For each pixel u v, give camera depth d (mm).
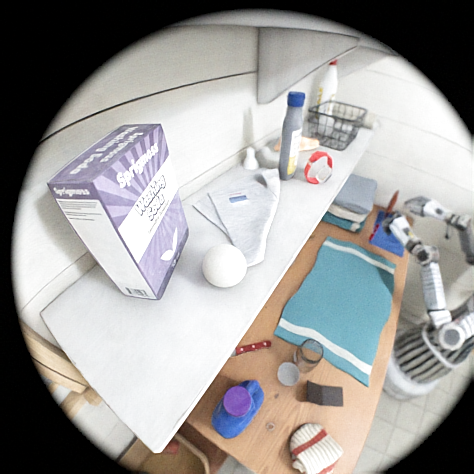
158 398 247
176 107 386
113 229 219
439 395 1354
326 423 588
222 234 438
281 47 457
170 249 352
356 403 622
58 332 289
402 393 1255
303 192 547
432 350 1035
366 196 1057
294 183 574
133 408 237
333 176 608
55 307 316
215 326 312
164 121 379
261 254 387
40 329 316
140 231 261
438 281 695
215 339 299
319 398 620
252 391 477
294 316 809
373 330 776
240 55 452
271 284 362
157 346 289
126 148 222
